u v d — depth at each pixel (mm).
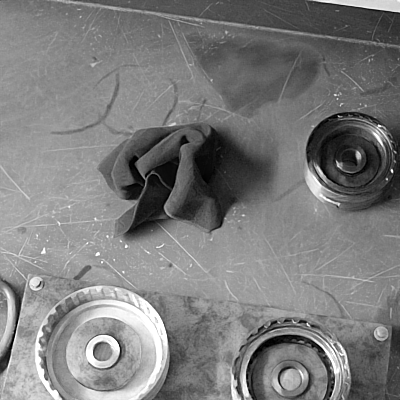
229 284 1300
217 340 1264
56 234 1317
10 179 1338
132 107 1372
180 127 1339
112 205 1330
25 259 1306
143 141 1275
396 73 1393
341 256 1314
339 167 1313
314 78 1389
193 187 1268
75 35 1403
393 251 1317
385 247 1318
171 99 1376
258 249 1315
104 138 1358
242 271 1306
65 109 1370
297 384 1212
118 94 1377
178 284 1299
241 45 1402
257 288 1299
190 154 1248
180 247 1314
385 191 1320
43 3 1417
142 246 1314
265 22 1397
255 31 1409
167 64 1392
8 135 1357
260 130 1365
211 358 1257
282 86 1384
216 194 1337
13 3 1416
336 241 1320
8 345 1259
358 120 1327
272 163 1351
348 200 1297
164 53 1397
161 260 1309
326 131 1320
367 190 1297
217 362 1255
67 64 1390
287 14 1372
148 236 1318
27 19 1409
